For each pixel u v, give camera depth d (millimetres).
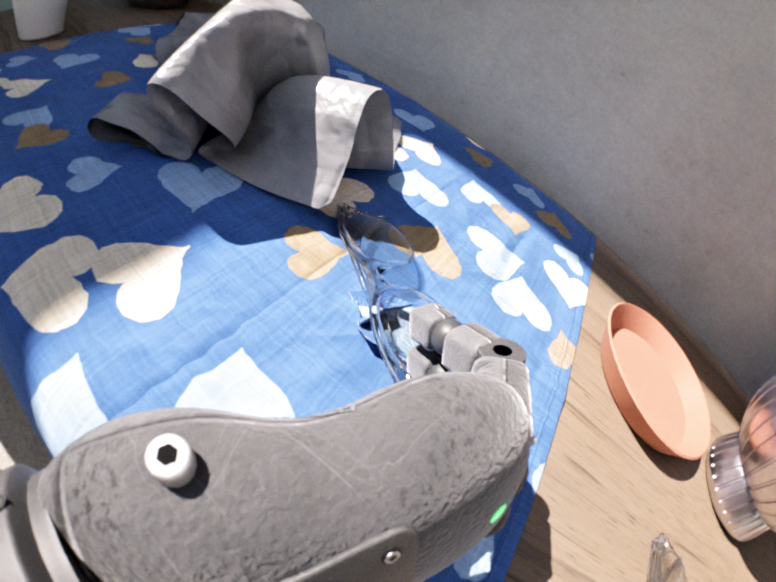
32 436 585
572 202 454
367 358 183
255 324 168
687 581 159
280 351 166
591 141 399
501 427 58
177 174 208
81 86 226
